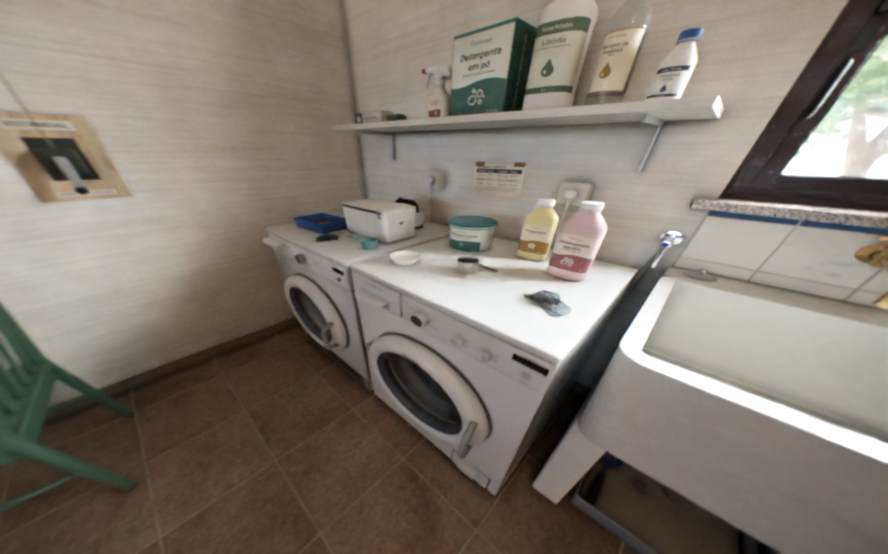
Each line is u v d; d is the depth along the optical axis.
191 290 1.233
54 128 0.806
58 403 1.089
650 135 0.712
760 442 0.371
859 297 0.604
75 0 0.744
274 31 1.043
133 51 0.844
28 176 0.812
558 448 0.727
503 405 0.613
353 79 1.301
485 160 1.043
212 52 0.958
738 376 0.708
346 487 0.892
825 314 0.570
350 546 0.760
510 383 0.563
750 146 0.613
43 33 0.733
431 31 0.963
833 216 0.567
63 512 0.823
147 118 0.922
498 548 0.759
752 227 0.663
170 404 1.171
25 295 0.910
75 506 0.837
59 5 0.731
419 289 0.668
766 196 0.654
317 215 1.238
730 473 0.420
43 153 0.758
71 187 0.874
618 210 0.832
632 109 0.539
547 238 0.789
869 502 0.325
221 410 1.147
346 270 0.835
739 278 0.718
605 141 0.779
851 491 0.332
